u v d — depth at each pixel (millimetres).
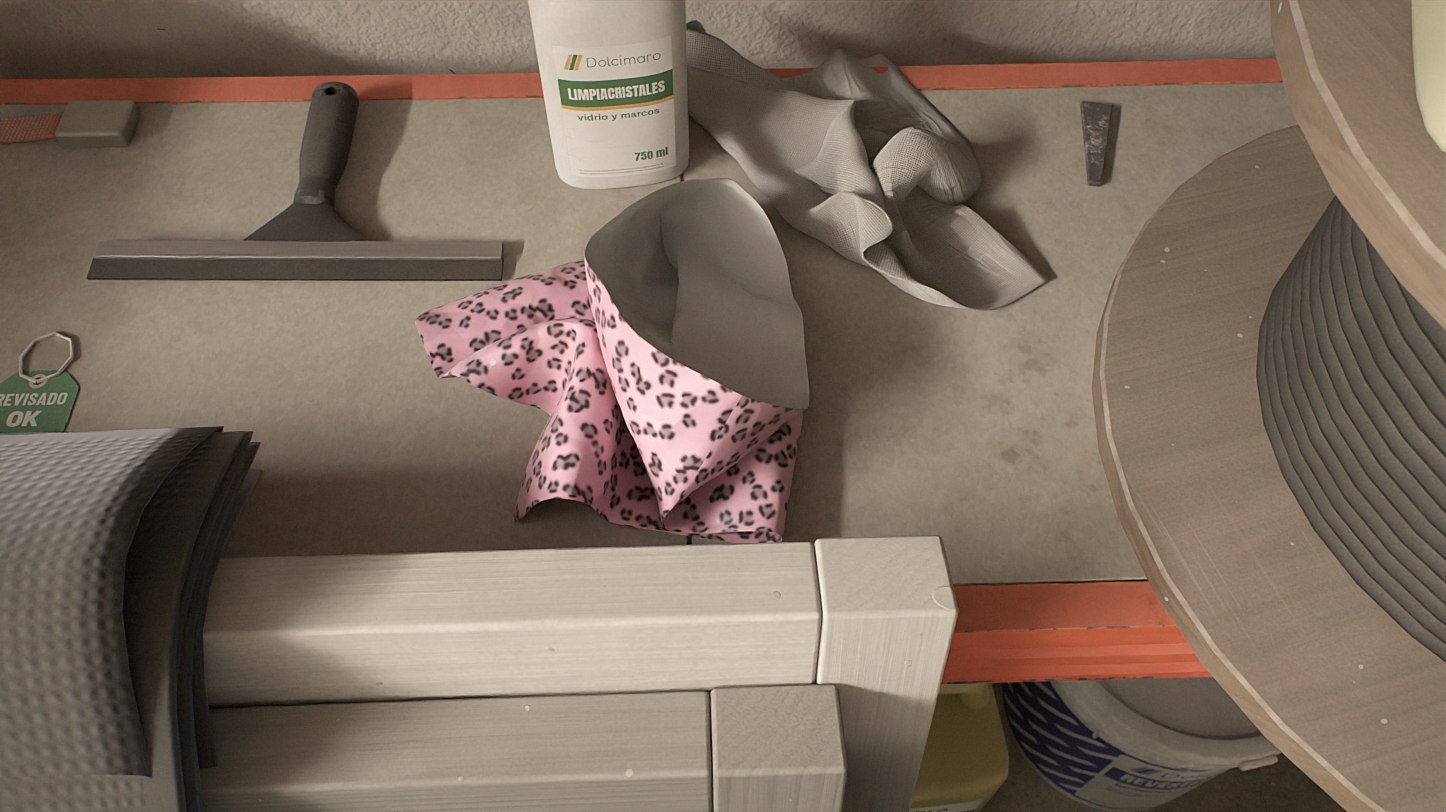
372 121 777
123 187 740
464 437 632
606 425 583
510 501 609
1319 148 402
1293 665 538
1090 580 585
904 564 497
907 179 695
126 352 664
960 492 614
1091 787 1237
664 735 494
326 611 480
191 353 664
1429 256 358
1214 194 715
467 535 597
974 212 708
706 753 488
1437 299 360
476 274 694
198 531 473
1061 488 615
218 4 849
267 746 491
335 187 729
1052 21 887
